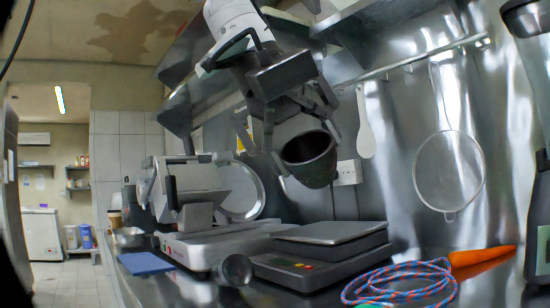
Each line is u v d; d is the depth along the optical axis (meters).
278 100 0.395
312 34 0.870
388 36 0.865
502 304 0.327
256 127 1.358
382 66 0.883
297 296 0.544
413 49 0.805
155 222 1.410
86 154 4.289
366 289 0.539
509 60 0.604
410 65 0.757
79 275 2.651
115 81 2.225
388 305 0.444
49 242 2.936
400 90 0.839
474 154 0.678
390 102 0.863
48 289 1.862
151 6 1.608
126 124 2.259
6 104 1.431
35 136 3.543
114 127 2.173
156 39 2.046
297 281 0.558
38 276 2.124
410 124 0.816
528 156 0.572
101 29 1.655
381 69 0.817
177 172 0.802
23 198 3.117
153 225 1.398
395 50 0.848
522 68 0.580
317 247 0.656
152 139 2.417
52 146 3.776
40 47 1.499
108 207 2.009
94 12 1.434
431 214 0.759
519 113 0.591
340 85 0.925
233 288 0.607
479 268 0.504
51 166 3.506
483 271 0.482
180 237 0.797
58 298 1.743
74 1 1.233
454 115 0.720
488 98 0.651
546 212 0.331
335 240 0.618
